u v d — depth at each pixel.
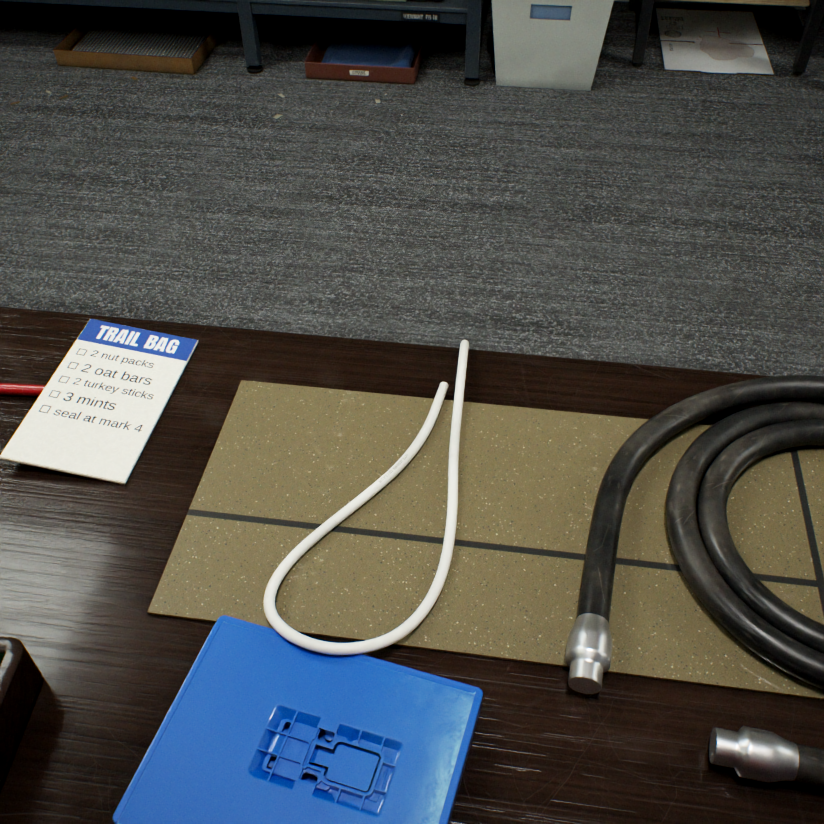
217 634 0.429
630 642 0.436
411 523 0.488
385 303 1.893
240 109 2.506
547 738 0.405
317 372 0.577
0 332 0.608
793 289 1.912
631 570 0.465
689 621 0.444
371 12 2.487
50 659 0.435
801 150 2.318
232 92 2.579
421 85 2.598
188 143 2.375
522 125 2.426
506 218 2.112
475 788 0.389
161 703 0.418
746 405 0.535
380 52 2.727
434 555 0.473
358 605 0.452
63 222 2.119
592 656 0.409
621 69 2.658
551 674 0.427
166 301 1.905
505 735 0.406
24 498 0.506
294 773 0.384
